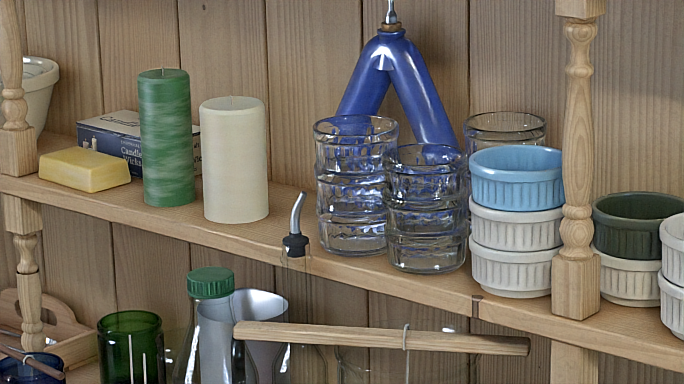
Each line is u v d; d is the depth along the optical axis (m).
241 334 1.633
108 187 1.893
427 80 1.682
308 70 1.835
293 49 1.842
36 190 1.921
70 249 2.179
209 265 2.013
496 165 1.572
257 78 1.888
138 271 2.101
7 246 2.266
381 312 1.851
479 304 1.537
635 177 1.597
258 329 1.629
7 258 2.273
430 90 1.681
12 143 1.937
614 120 1.597
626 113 1.587
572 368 1.492
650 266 1.482
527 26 1.635
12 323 2.260
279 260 1.692
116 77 2.042
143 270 2.095
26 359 1.919
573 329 1.474
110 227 2.118
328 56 1.812
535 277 1.522
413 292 1.585
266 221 1.769
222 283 1.638
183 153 1.816
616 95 1.589
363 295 1.862
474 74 1.691
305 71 1.838
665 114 1.560
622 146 1.598
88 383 2.095
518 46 1.648
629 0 1.556
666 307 1.432
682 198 1.529
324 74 1.821
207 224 1.764
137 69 2.014
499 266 1.523
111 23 2.025
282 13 1.840
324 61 1.817
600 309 1.503
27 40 2.135
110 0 2.016
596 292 1.485
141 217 1.813
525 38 1.640
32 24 2.121
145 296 2.104
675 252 1.403
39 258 2.227
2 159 1.956
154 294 2.092
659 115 1.564
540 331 1.499
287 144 1.882
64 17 2.078
